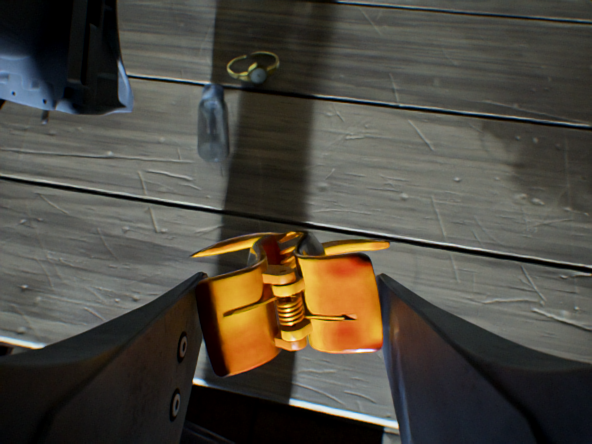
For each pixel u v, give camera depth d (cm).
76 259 44.2
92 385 6.8
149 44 57.5
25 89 22.7
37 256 44.6
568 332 38.0
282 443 111.8
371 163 47.0
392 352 12.6
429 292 40.4
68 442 6.2
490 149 46.9
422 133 48.4
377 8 57.8
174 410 11.2
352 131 49.1
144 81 54.5
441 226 43.2
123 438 8.1
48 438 5.7
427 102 50.2
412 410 10.9
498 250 41.7
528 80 50.7
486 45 53.6
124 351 8.0
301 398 37.0
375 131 48.9
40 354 7.2
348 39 55.6
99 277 43.1
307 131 49.5
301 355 38.6
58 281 43.2
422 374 10.0
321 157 47.8
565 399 5.1
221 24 58.3
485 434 7.0
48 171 49.3
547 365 6.5
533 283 40.1
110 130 51.4
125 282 42.7
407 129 48.7
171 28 58.6
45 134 51.7
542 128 47.7
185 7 60.3
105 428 7.4
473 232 42.7
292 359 38.5
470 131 48.1
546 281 40.1
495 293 39.9
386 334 13.2
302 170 47.2
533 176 45.1
